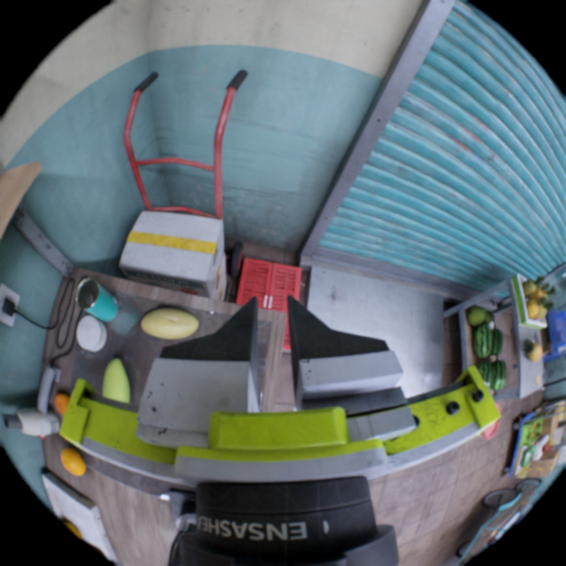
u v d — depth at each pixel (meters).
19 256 0.266
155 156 0.896
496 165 0.644
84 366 0.406
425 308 1.616
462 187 0.831
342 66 0.531
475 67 0.312
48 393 0.305
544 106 0.225
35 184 0.266
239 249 1.334
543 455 0.826
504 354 1.764
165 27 0.332
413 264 1.516
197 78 0.587
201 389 0.069
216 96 0.673
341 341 0.093
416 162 0.794
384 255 1.479
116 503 0.259
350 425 0.061
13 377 0.211
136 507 0.278
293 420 0.051
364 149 0.780
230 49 0.485
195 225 0.828
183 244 0.786
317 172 1.010
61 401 0.312
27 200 0.254
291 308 0.123
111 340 0.456
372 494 1.053
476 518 0.832
